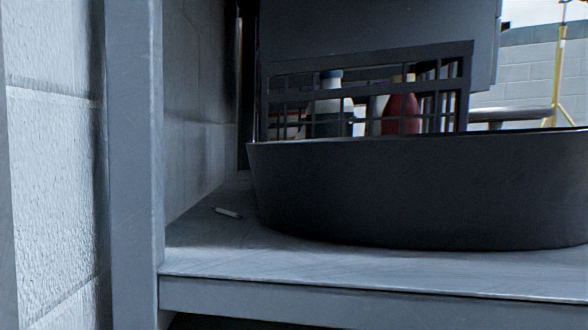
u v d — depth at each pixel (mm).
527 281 425
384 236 561
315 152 590
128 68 504
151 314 533
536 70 5659
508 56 5751
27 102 413
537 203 490
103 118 584
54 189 466
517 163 474
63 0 474
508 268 466
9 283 368
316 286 462
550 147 460
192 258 573
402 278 453
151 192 513
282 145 630
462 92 861
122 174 525
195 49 1147
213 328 936
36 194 432
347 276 469
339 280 458
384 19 1376
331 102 984
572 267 458
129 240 532
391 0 1362
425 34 1340
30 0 414
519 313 396
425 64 1059
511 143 468
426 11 1331
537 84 5674
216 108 1505
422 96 1075
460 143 490
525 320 395
